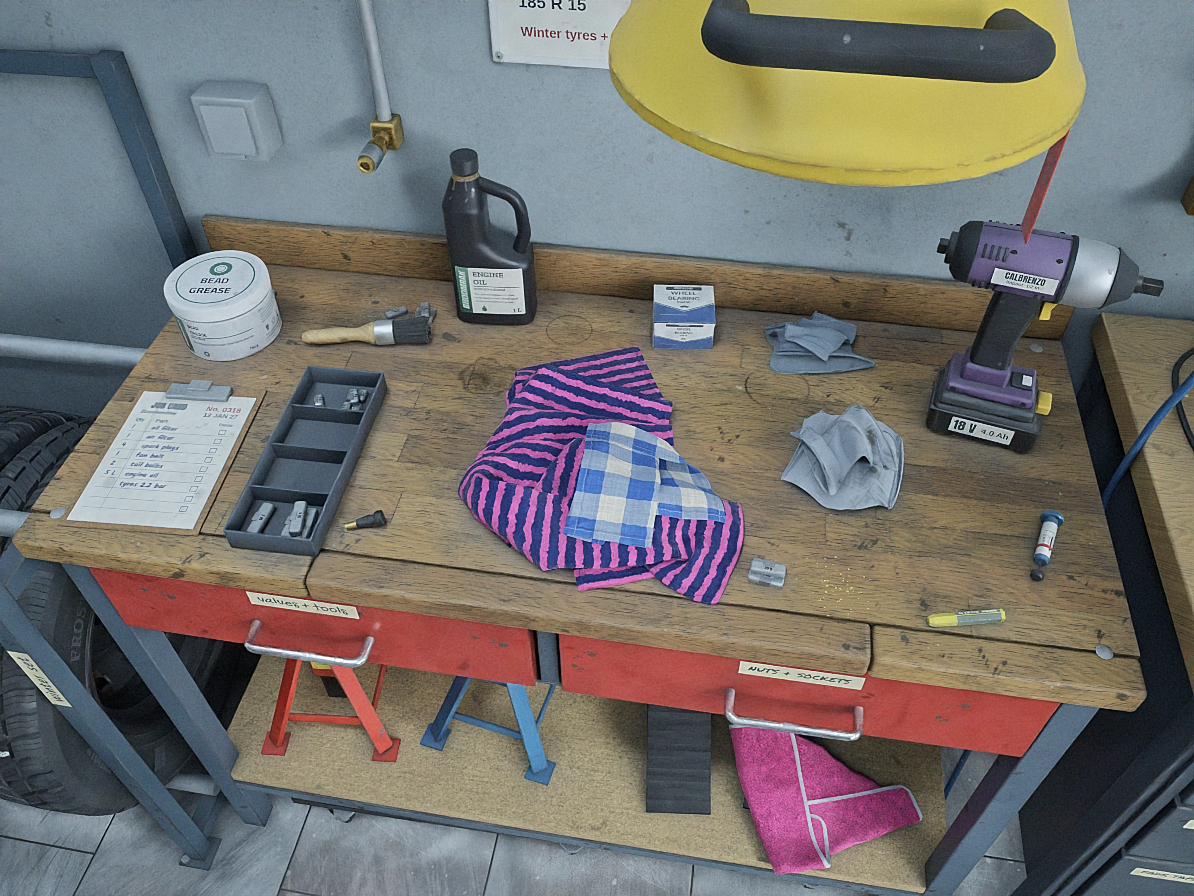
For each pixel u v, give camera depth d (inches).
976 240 38.19
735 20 16.72
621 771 59.78
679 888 63.00
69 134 51.25
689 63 21.01
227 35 45.54
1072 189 44.10
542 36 42.80
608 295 52.12
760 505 42.04
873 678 38.88
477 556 40.25
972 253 38.27
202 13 44.92
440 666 44.22
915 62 16.34
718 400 46.59
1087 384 50.31
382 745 60.24
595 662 41.61
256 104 46.13
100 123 50.40
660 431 44.13
